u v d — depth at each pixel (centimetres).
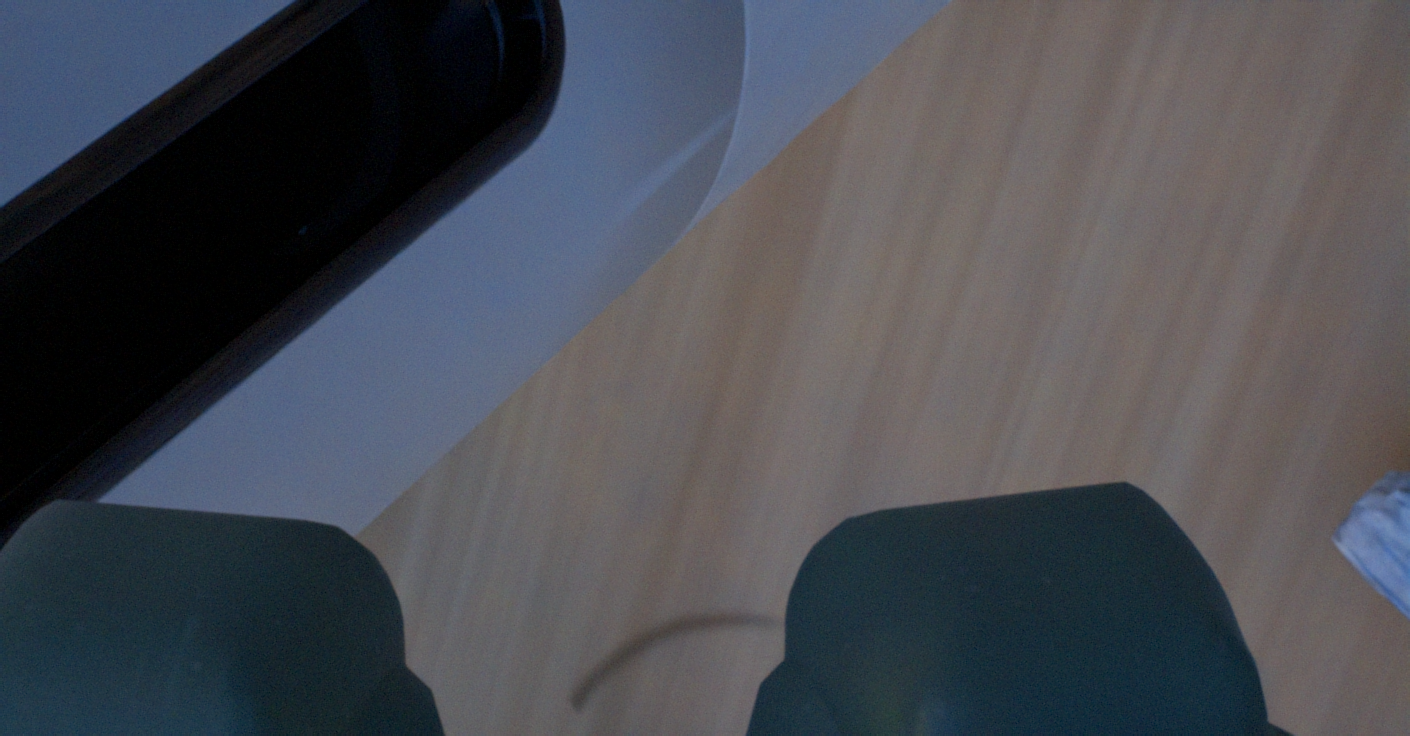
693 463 43.1
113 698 14.5
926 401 41.4
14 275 23.4
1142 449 40.4
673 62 26.4
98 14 22.3
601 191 25.8
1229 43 38.0
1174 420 40.1
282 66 25.6
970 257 40.4
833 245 41.1
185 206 24.7
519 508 44.5
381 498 24.9
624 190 26.2
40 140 21.5
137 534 15.2
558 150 25.2
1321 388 39.2
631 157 26.1
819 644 15.2
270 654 14.7
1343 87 37.7
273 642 14.7
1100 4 38.5
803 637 15.4
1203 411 39.9
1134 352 40.0
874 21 29.5
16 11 22.0
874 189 40.6
